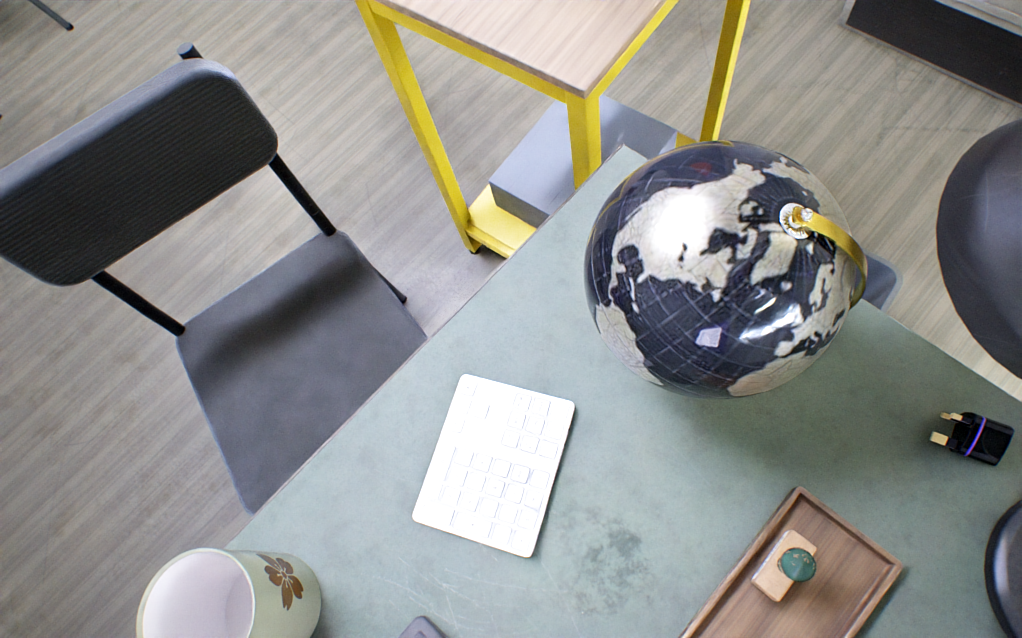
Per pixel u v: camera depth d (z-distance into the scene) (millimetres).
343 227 1647
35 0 1968
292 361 1027
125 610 1362
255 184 1738
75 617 1371
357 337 1026
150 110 747
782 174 427
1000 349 277
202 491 1438
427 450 637
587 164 857
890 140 1527
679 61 1697
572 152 855
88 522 1447
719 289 408
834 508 567
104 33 2053
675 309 422
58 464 1511
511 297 685
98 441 1519
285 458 968
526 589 577
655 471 600
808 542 535
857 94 1586
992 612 521
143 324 1623
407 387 664
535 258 698
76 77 1995
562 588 573
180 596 539
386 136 1737
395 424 651
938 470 566
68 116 1936
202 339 1064
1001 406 578
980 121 1513
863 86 1592
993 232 265
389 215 1641
